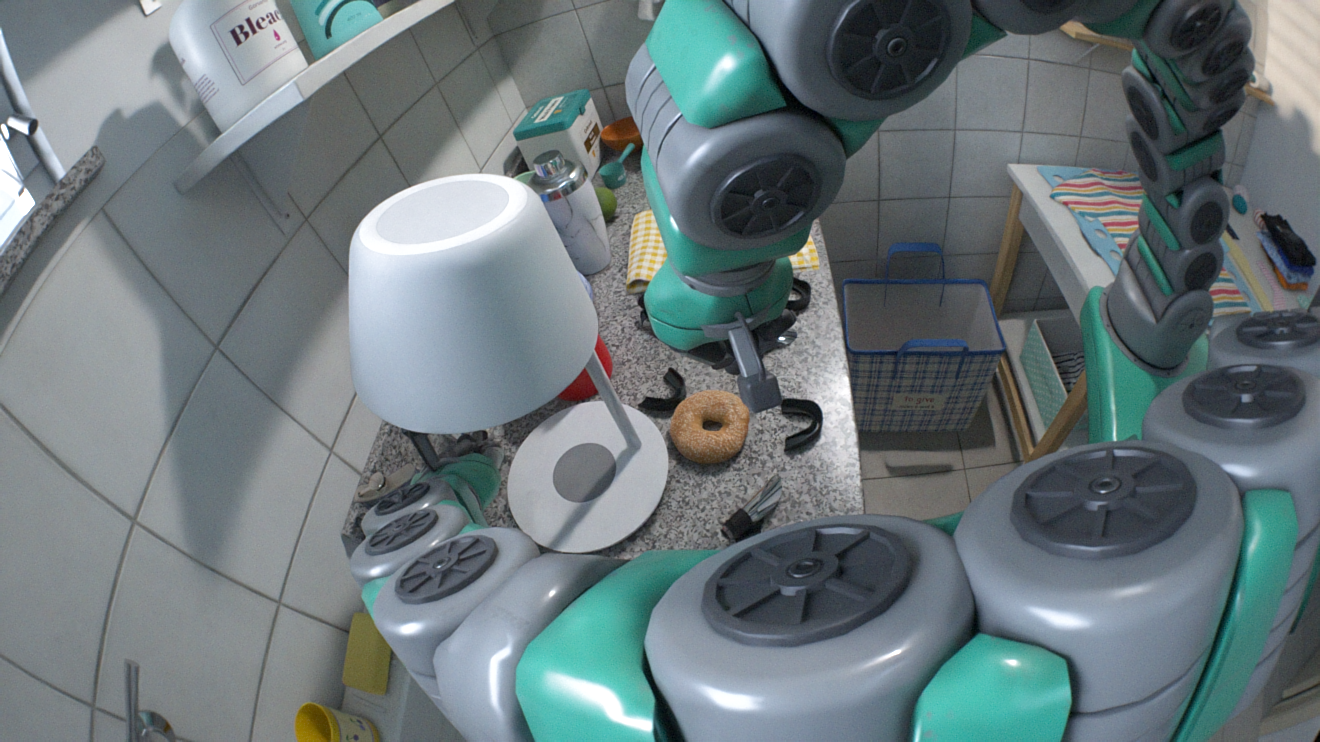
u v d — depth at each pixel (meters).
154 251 0.305
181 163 0.323
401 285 0.267
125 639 0.214
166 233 0.317
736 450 0.528
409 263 0.264
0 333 0.137
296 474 0.476
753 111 0.145
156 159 0.291
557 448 0.587
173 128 0.307
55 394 0.196
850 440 0.509
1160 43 0.098
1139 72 0.221
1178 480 0.059
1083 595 0.055
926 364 1.113
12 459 0.141
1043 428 1.046
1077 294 0.762
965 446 1.284
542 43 0.940
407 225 0.292
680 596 0.117
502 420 0.315
